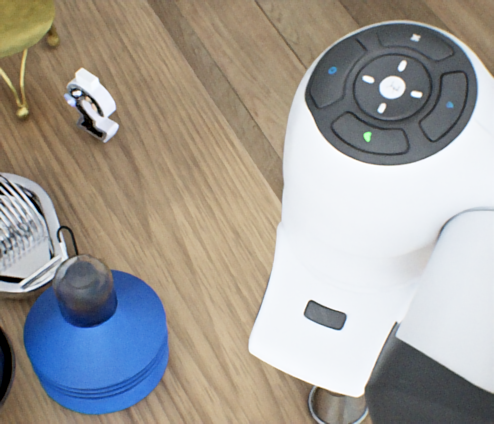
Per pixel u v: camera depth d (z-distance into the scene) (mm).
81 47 1175
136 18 1195
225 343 957
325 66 528
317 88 524
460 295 522
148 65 1154
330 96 517
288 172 564
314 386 924
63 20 1200
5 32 1102
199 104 1118
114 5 1209
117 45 1173
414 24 529
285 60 2654
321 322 628
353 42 527
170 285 994
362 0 2758
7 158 1091
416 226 548
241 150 1081
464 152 506
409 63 516
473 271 525
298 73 2627
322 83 523
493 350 500
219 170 1068
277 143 2506
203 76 2639
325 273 619
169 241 1022
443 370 505
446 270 536
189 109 1115
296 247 624
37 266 987
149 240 1024
